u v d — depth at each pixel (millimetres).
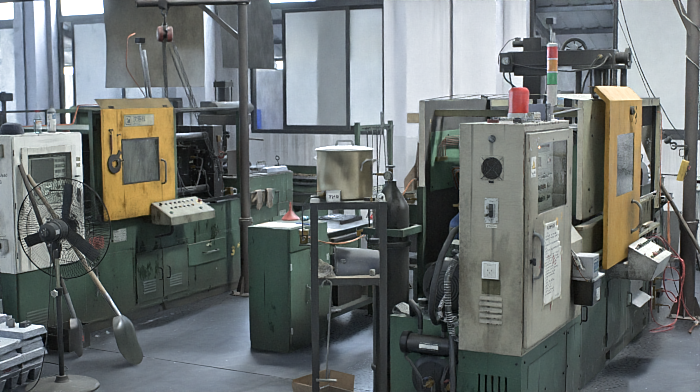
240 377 6594
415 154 12198
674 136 11091
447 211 6933
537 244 5071
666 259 6787
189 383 6460
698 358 6969
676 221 11010
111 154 7797
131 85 10152
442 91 11956
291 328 7173
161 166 8342
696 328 7860
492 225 5009
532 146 4935
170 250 8641
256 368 6811
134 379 6555
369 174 5524
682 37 10973
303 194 12617
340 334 7766
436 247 6790
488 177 4997
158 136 8292
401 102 12499
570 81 13975
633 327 7527
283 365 6883
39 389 6229
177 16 9803
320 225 7485
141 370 6770
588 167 6119
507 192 4956
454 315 5584
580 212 6030
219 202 9269
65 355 7167
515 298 4986
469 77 11779
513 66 8628
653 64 11147
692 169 8109
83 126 8570
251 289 7308
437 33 11919
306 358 7064
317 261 5391
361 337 7666
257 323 7310
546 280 5228
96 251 6338
